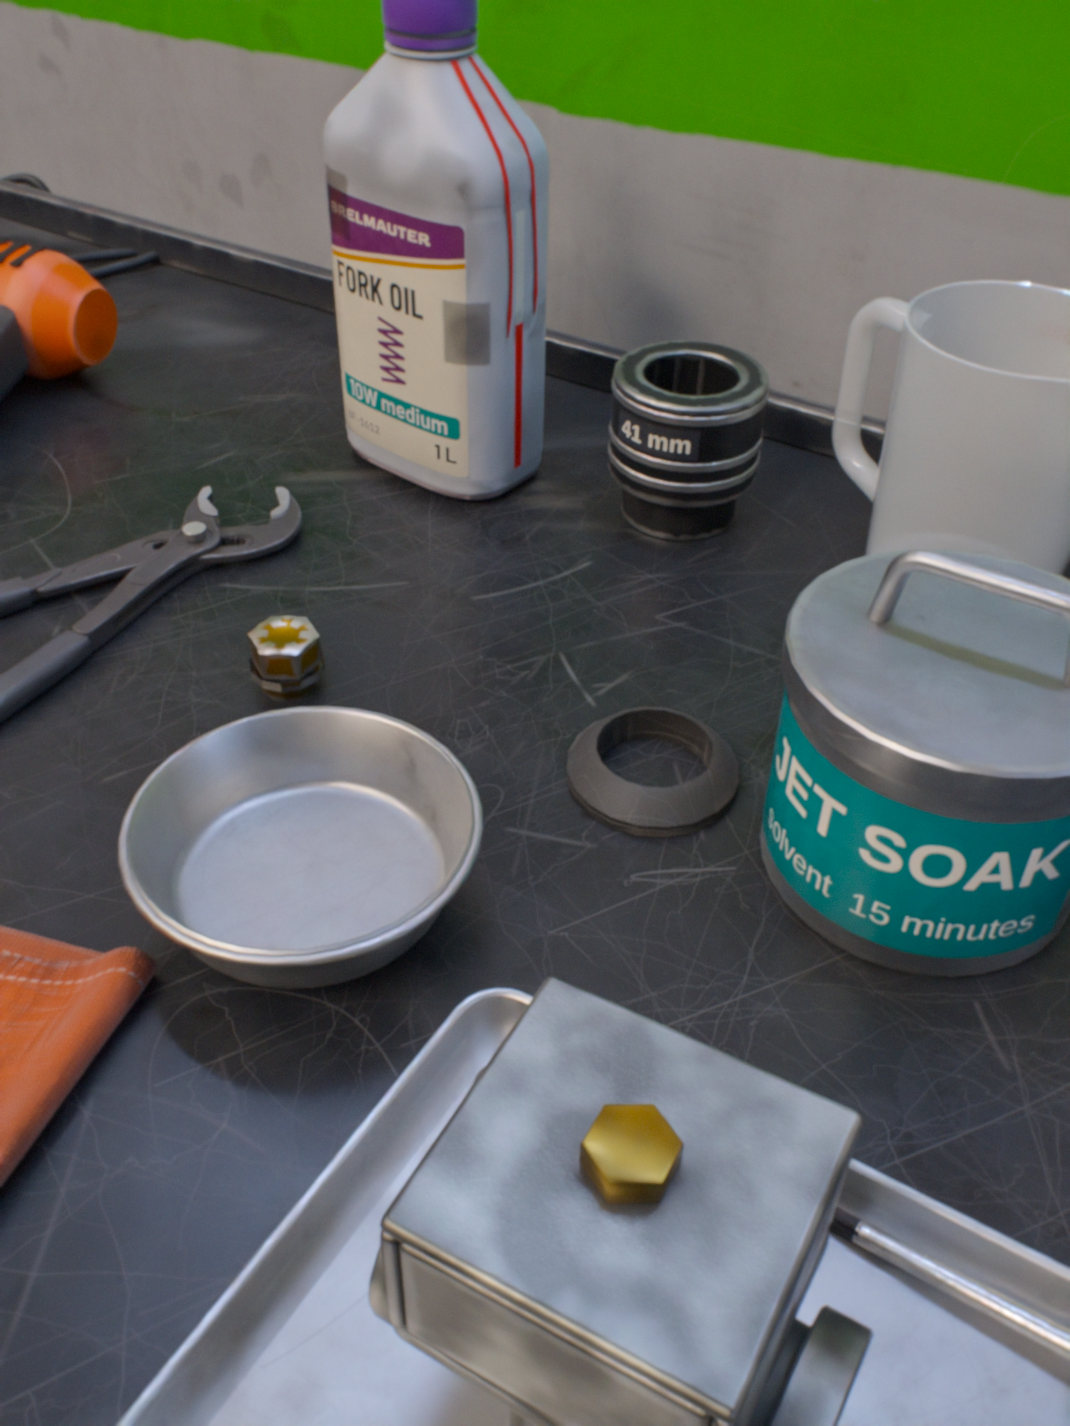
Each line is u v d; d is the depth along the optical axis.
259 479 0.641
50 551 0.590
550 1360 0.220
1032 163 0.571
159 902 0.397
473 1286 0.219
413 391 0.599
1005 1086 0.384
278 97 0.763
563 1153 0.233
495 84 0.537
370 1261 0.337
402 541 0.600
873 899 0.399
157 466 0.649
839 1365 0.245
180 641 0.541
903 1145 0.369
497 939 0.424
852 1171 0.345
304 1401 0.311
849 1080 0.385
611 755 0.492
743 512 0.624
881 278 0.634
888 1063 0.390
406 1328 0.248
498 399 0.590
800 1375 0.243
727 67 0.617
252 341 0.758
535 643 0.543
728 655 0.539
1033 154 0.569
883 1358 0.320
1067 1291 0.324
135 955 0.401
